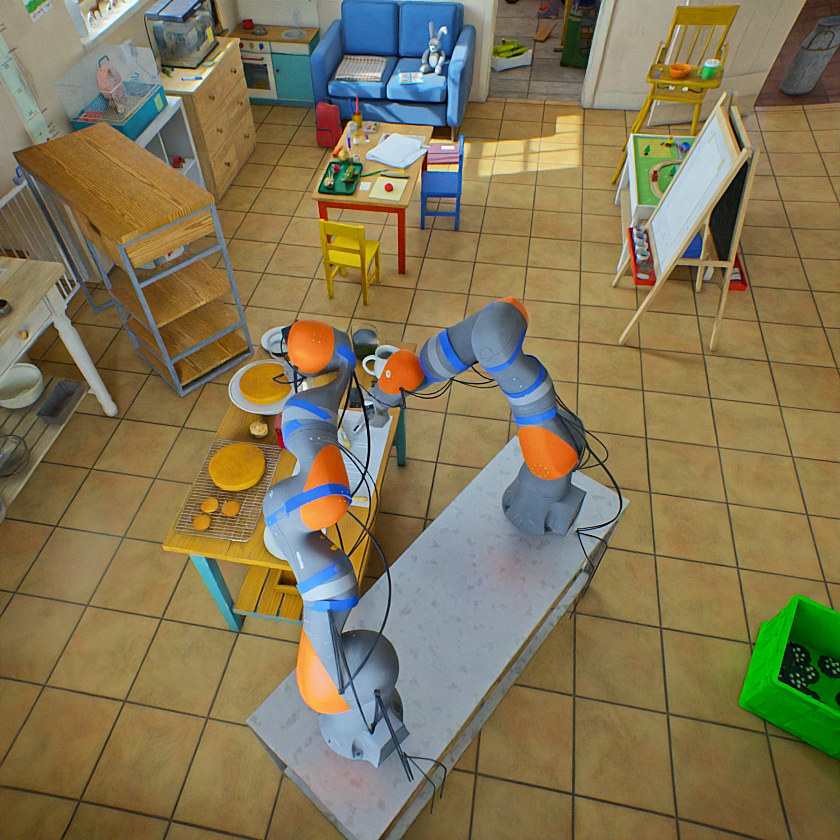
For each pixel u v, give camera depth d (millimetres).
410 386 1964
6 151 3514
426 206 4572
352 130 4243
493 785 2250
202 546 2007
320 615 1422
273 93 5618
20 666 2564
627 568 2763
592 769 2275
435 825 2179
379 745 1601
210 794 2256
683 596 2677
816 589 2685
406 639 1920
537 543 2116
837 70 5642
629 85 5339
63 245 3569
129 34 4136
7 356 2592
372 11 5022
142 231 2758
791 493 2986
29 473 2923
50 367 3651
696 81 4006
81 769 2320
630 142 4186
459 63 4719
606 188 4702
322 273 4152
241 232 4469
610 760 2292
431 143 5163
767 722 2363
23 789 2292
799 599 2375
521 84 5852
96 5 3936
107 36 3898
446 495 3024
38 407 3179
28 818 2235
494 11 5144
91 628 2655
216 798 2248
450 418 3333
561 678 2476
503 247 4279
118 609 2705
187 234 2960
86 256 3986
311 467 1397
